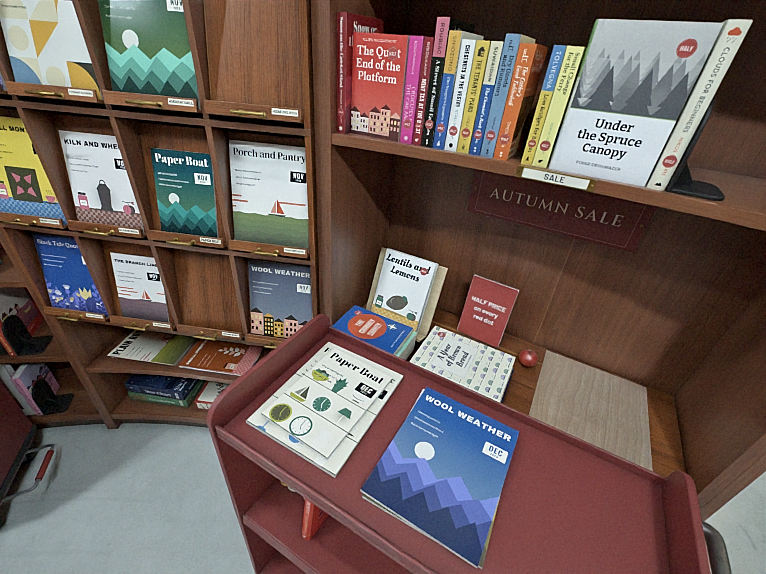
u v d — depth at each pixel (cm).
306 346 88.9
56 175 99.2
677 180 65.1
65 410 163.3
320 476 64.3
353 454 68.2
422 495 61.7
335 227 99.3
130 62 81.8
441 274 114.0
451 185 111.0
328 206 94.3
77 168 100.0
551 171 69.1
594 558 56.5
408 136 80.0
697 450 85.4
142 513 140.4
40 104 87.4
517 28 85.4
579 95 63.2
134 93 82.1
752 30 68.0
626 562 56.4
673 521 59.7
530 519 60.7
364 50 75.9
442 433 72.1
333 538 87.6
